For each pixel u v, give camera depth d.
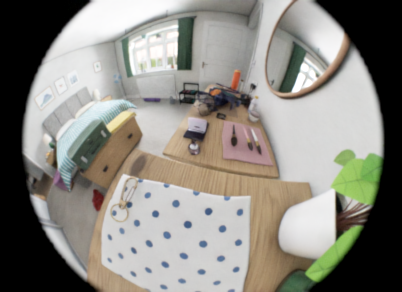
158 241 0.070
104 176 0.637
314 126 0.150
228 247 0.071
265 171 0.284
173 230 0.085
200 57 1.480
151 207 0.102
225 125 0.436
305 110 0.186
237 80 0.821
